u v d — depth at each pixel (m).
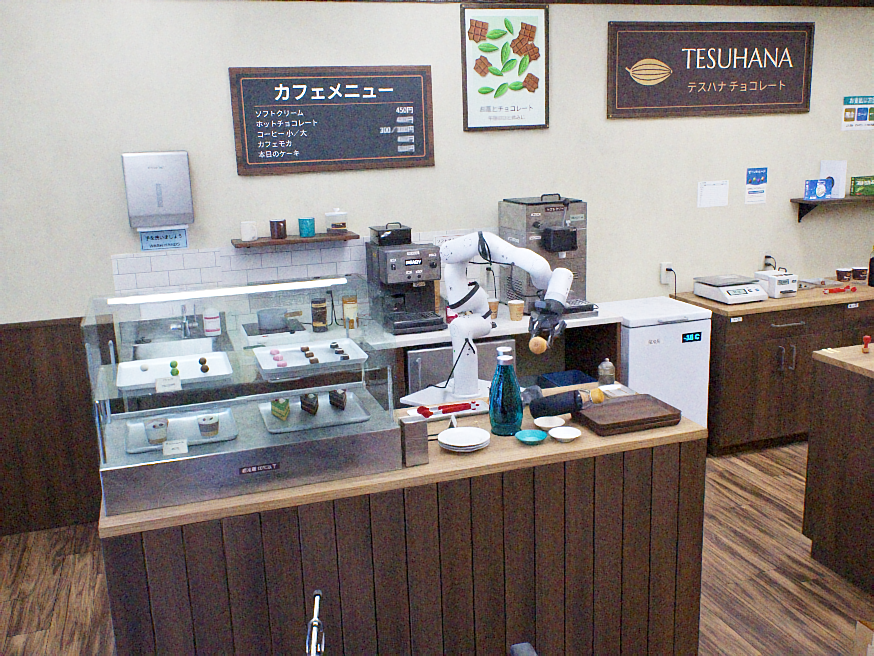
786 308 4.689
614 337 4.371
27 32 3.758
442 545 2.492
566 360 4.928
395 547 2.444
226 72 4.051
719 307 4.666
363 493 2.377
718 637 3.149
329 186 4.317
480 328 3.320
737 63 4.893
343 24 4.175
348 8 4.167
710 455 4.852
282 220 4.125
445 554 2.501
